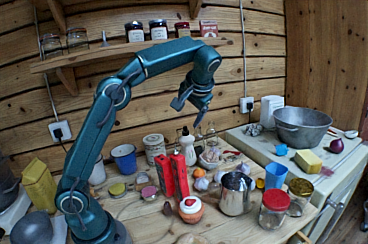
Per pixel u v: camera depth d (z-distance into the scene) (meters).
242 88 0.940
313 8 0.679
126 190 0.590
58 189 0.266
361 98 0.582
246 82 0.939
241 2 0.769
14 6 0.434
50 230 0.349
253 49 0.884
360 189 1.155
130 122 0.785
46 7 0.472
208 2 0.718
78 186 0.275
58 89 0.624
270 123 0.837
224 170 0.658
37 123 0.628
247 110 0.961
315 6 0.663
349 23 0.531
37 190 0.434
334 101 0.733
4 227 0.340
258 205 0.466
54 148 0.689
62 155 0.713
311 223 0.441
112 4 0.590
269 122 0.833
